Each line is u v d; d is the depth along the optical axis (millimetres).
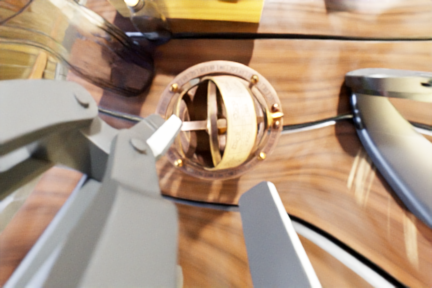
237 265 152
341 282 144
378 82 141
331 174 163
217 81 135
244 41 258
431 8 222
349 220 151
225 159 105
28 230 201
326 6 256
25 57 922
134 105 248
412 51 201
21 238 200
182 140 204
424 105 178
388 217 151
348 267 145
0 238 205
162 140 55
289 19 259
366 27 226
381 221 151
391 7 231
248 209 62
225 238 158
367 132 161
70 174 214
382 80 140
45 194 211
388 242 148
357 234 149
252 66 243
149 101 247
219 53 257
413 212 149
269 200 58
